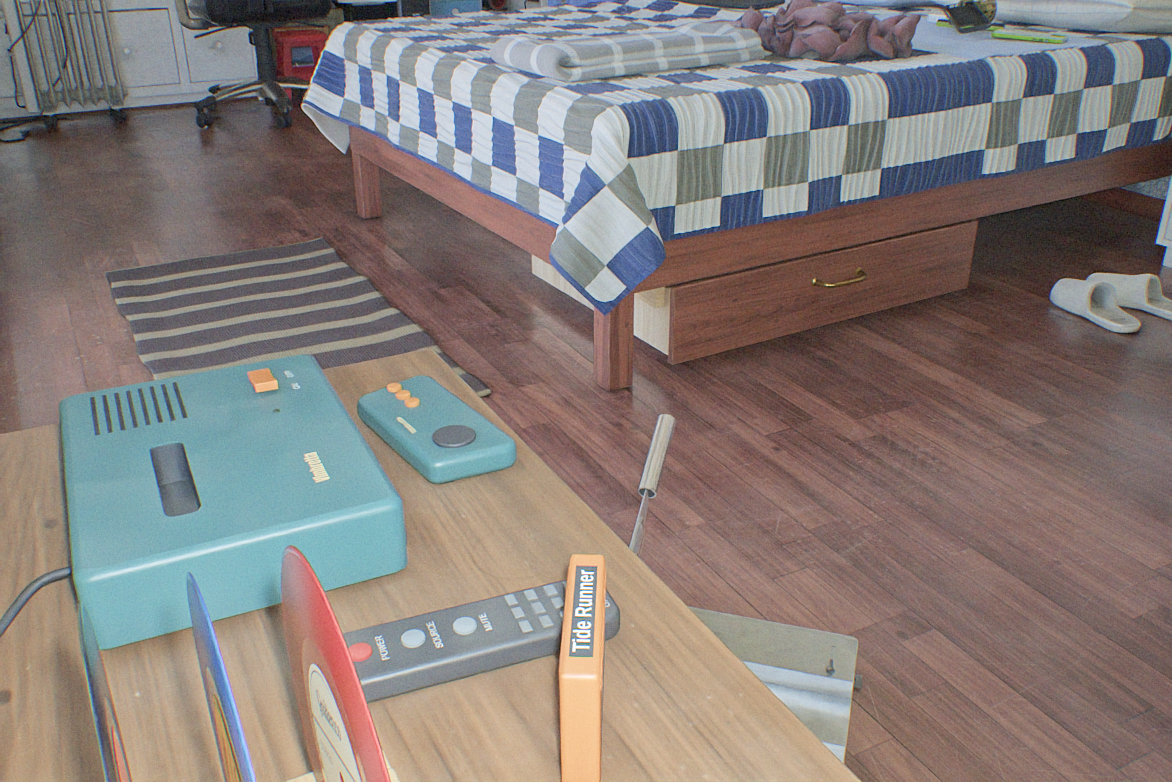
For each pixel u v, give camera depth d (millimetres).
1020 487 1811
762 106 2045
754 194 2108
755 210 2125
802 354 2318
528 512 726
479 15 3147
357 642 578
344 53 2962
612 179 1886
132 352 2345
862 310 2438
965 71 2306
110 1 4555
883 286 2444
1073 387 2162
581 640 486
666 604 634
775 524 1711
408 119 2656
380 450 806
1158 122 2710
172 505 688
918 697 1350
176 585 592
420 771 517
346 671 327
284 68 4950
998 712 1325
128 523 614
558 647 590
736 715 550
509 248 2988
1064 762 1251
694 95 1998
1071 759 1255
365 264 2870
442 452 760
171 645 602
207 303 2594
